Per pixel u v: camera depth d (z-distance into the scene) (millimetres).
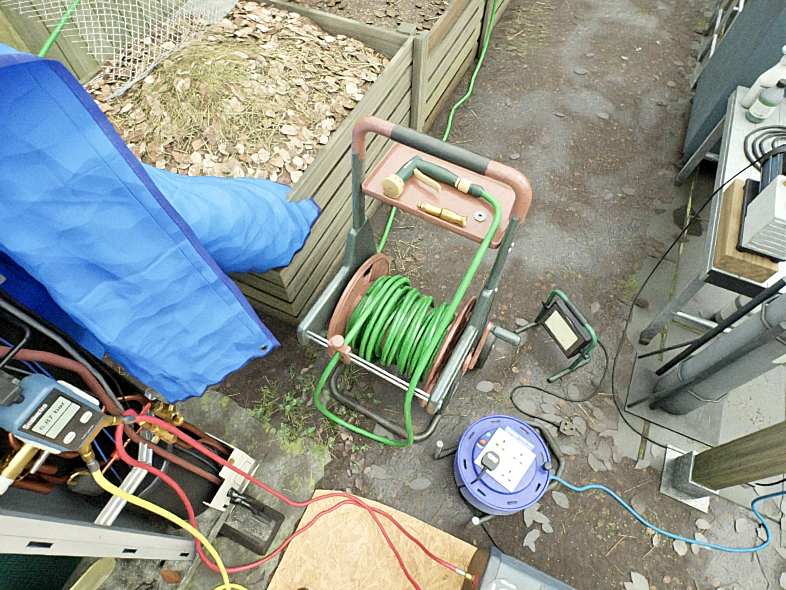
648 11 2993
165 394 874
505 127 2431
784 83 1586
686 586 1401
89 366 776
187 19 1774
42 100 428
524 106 2516
